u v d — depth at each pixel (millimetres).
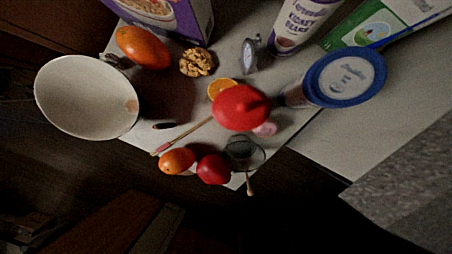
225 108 72
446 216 82
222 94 80
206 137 253
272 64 214
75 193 1234
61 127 172
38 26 169
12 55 587
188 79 226
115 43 217
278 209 1171
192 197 1182
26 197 1277
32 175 1203
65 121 178
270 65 215
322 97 122
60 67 157
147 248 805
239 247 1089
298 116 234
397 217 85
